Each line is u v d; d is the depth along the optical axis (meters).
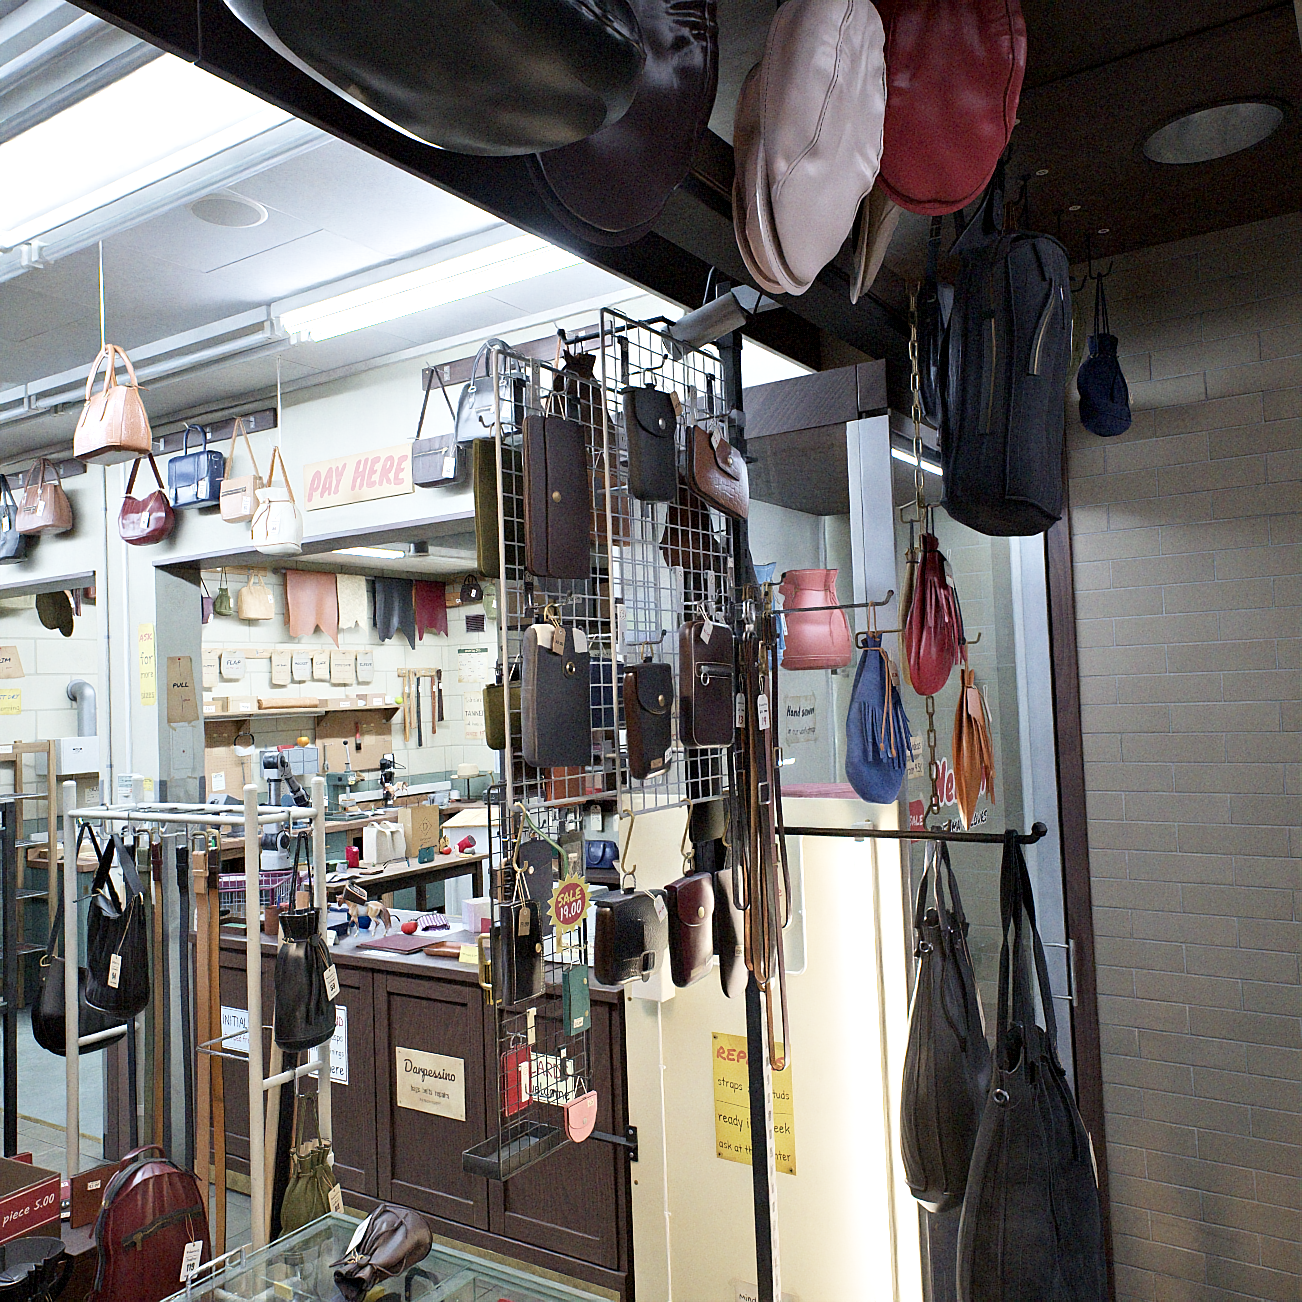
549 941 3.592
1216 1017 2.359
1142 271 2.454
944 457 1.403
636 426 1.355
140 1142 2.475
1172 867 2.406
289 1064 2.197
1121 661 2.466
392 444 3.709
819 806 1.831
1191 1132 2.383
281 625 8.734
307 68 0.673
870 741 1.508
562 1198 3.368
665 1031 1.989
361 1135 3.839
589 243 2.047
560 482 1.328
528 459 1.306
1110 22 1.603
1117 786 2.468
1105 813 2.480
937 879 1.588
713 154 1.248
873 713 1.525
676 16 0.969
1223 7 1.582
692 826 1.557
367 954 3.826
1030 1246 1.301
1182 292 2.410
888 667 1.560
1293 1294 2.282
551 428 1.324
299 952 2.058
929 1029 1.526
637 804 2.027
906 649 1.545
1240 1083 2.334
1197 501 2.389
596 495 1.450
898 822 1.759
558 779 1.359
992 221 1.460
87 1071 5.655
